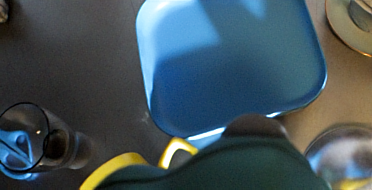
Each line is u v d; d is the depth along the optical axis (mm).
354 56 280
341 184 229
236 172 56
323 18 281
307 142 276
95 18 279
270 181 55
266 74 276
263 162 57
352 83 279
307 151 271
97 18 279
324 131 277
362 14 237
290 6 279
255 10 279
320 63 267
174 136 249
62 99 275
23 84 276
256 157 58
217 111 274
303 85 276
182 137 249
